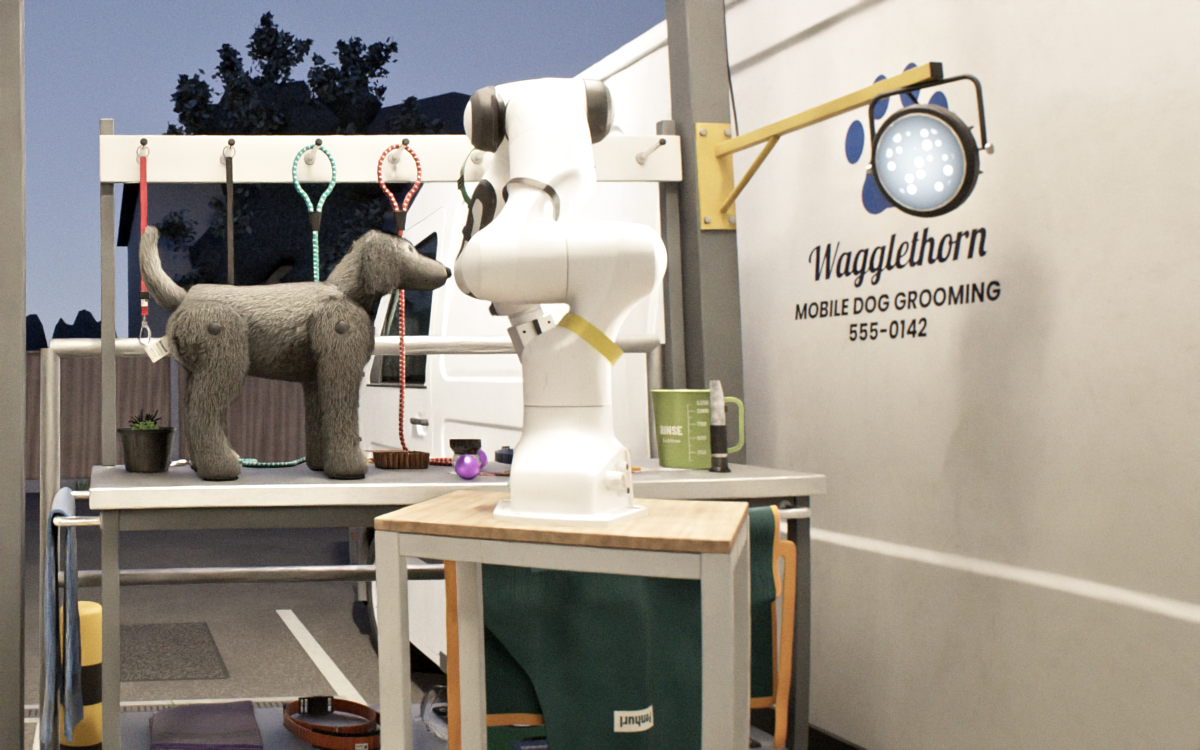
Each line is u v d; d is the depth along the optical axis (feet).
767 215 8.048
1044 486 5.217
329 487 5.929
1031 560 5.286
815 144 7.533
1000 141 5.697
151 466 6.740
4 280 7.149
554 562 4.122
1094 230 4.997
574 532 4.086
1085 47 5.150
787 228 7.776
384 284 6.360
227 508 5.961
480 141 5.447
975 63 5.940
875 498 6.623
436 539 4.360
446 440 15.096
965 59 6.029
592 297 4.569
